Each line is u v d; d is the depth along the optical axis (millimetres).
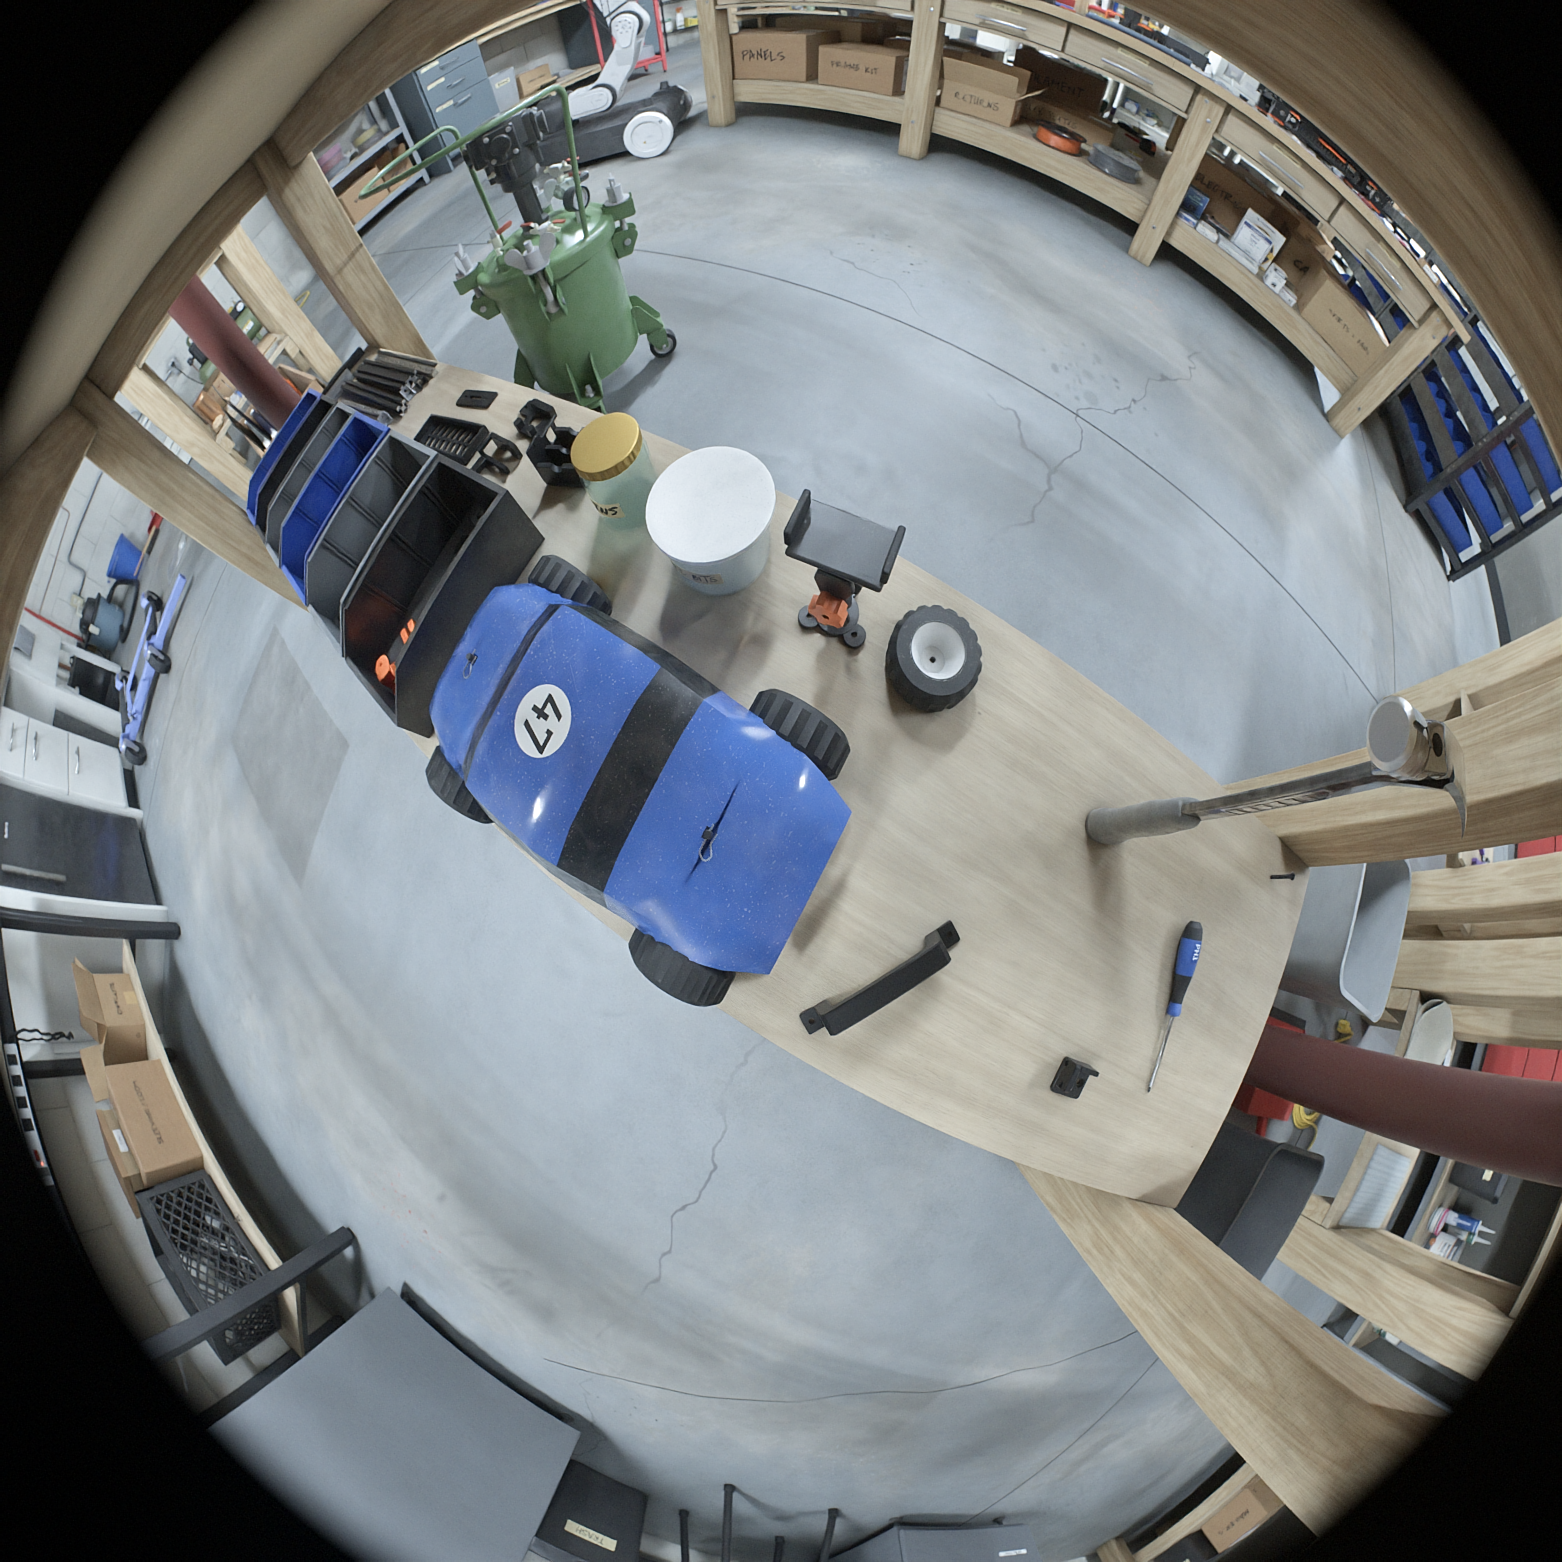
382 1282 473
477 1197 574
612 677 314
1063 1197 448
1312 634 822
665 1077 650
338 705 747
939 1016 400
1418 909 509
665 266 988
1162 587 821
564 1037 655
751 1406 492
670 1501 358
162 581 844
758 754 351
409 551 427
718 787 340
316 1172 523
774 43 884
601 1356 506
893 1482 412
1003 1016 400
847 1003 363
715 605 468
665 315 939
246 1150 482
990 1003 403
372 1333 295
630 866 323
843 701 452
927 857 427
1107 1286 291
